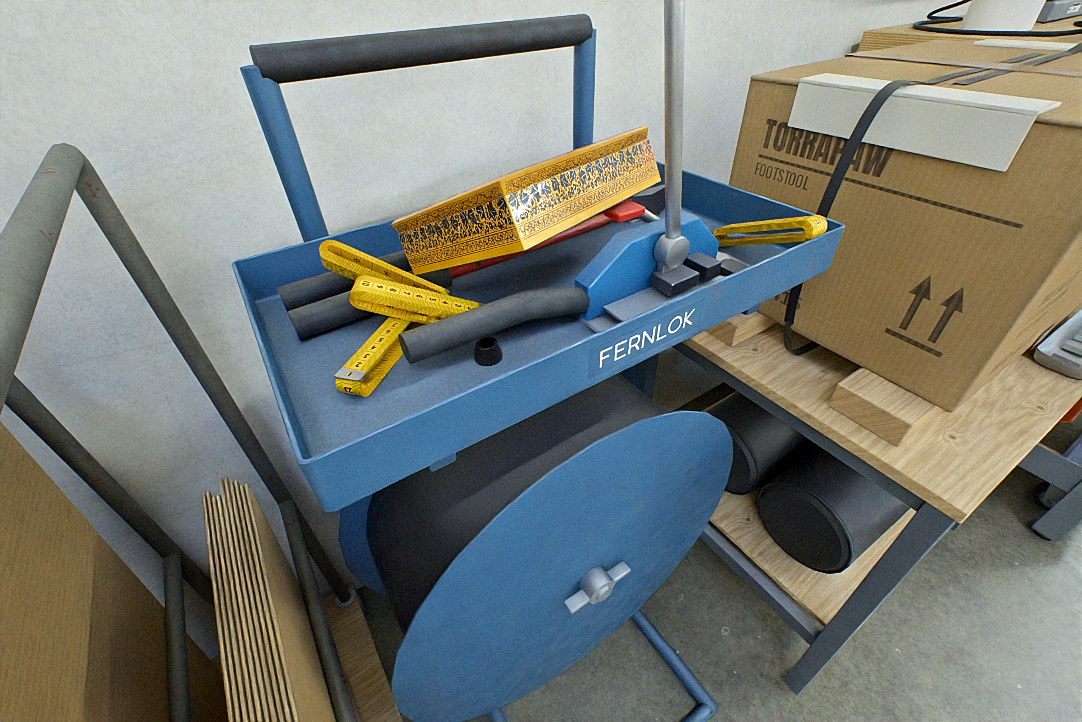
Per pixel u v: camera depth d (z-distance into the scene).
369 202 0.639
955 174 0.465
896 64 0.612
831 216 0.578
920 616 0.964
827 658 0.762
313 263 0.452
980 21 0.906
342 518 0.613
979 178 0.451
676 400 1.411
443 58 0.435
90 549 0.500
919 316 0.538
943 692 0.864
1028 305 0.458
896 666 0.898
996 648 0.915
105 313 0.543
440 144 0.651
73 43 0.428
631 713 0.856
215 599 0.425
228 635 0.402
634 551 0.684
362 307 0.362
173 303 0.528
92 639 0.445
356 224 0.645
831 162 0.556
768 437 0.893
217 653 0.915
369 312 0.405
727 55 0.846
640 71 0.765
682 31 0.280
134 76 0.459
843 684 0.879
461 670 0.571
